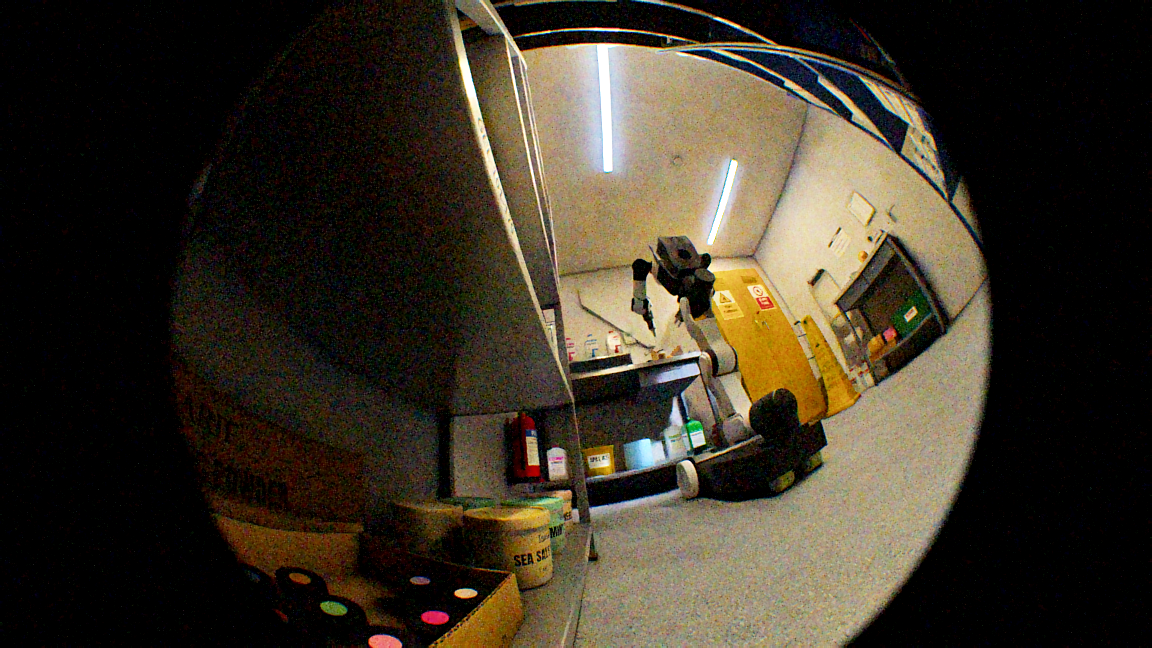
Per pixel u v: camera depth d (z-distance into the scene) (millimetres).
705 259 1385
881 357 800
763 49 176
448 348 347
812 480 389
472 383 475
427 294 243
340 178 102
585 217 2297
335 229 137
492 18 109
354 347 300
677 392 1886
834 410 1087
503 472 1048
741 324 1852
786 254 2255
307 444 125
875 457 209
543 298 852
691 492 852
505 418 1280
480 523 200
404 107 83
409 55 50
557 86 1165
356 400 347
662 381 1550
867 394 856
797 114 1045
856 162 680
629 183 2002
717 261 2936
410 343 319
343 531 116
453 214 171
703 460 930
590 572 359
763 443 597
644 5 217
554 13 256
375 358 340
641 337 2358
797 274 2138
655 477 1674
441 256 205
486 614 68
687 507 748
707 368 1022
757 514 398
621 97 1276
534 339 359
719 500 682
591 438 1914
